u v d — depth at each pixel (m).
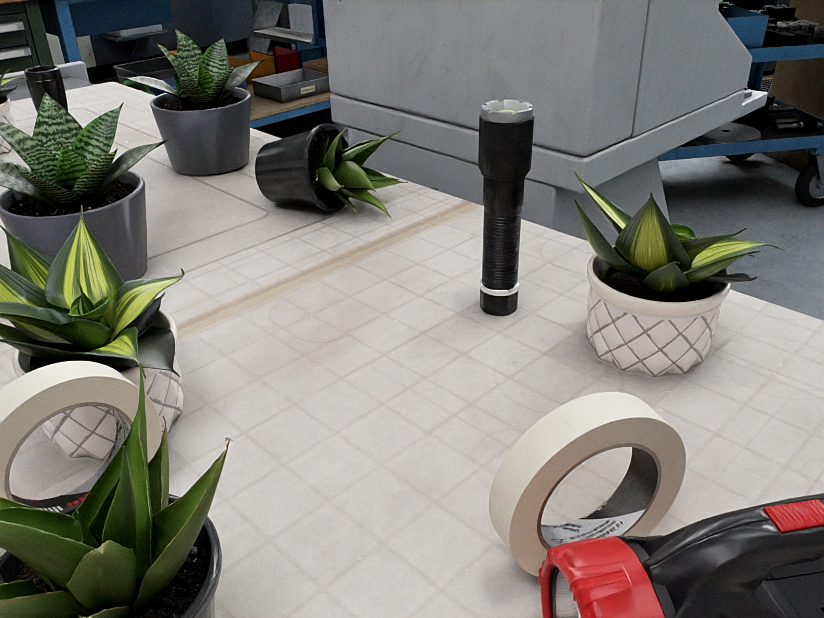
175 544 0.315
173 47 5.255
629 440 0.399
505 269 0.679
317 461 0.536
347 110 1.500
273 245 0.853
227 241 0.866
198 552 0.362
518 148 0.616
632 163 1.249
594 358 0.639
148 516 0.342
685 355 0.602
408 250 0.832
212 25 5.404
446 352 0.653
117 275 0.562
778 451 0.532
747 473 0.514
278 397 0.603
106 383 0.453
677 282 0.564
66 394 0.436
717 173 3.244
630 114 1.188
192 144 1.024
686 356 0.602
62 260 0.556
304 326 0.697
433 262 0.805
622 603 0.318
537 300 0.728
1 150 1.167
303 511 0.494
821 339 0.655
